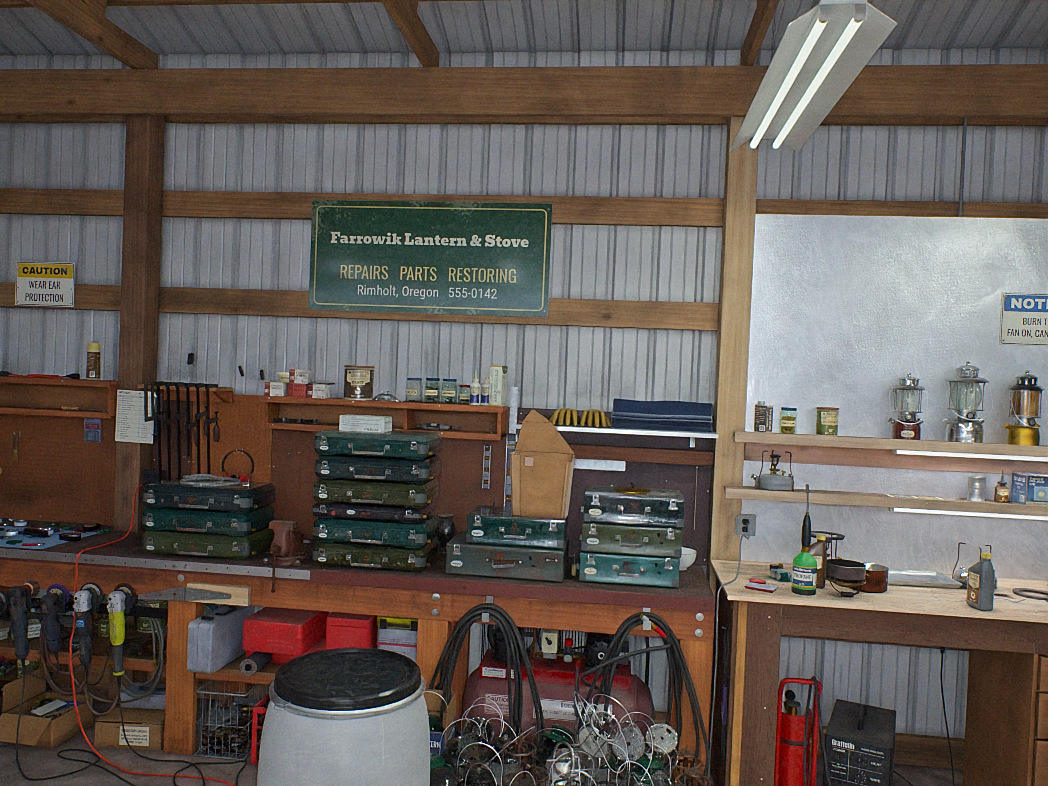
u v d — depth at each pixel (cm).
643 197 418.5
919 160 405.5
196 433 433.3
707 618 355.4
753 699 339.7
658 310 418.5
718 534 402.9
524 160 430.0
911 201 402.6
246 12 417.1
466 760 329.0
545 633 383.6
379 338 440.7
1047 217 395.2
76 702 380.3
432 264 432.2
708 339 419.4
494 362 433.1
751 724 340.0
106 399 452.5
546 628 364.0
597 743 315.9
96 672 459.7
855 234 395.4
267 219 447.1
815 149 411.4
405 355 438.9
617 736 320.6
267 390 423.8
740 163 398.7
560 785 318.8
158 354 457.8
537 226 425.1
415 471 373.5
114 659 380.1
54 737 388.0
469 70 410.4
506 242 427.2
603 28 408.2
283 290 442.7
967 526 391.3
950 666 407.6
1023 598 350.7
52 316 463.5
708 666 355.7
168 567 381.9
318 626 399.1
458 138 433.8
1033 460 373.9
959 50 402.4
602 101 402.6
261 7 414.8
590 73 403.1
